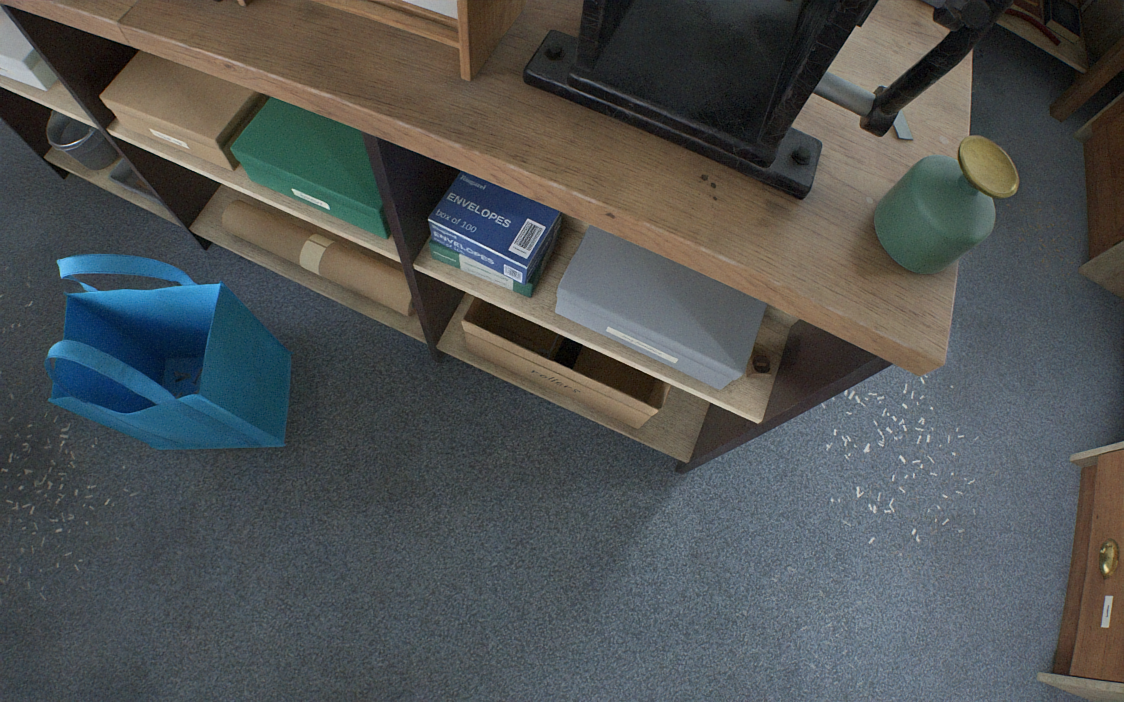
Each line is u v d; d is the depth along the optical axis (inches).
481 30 21.20
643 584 49.23
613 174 21.57
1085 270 63.68
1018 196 67.81
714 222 21.18
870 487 53.38
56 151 55.27
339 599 47.05
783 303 21.41
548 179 21.30
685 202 21.39
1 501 46.75
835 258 21.08
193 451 50.17
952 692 47.00
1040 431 56.62
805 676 47.17
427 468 51.37
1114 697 41.07
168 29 22.99
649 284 33.41
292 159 34.73
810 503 52.52
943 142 23.74
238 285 55.93
